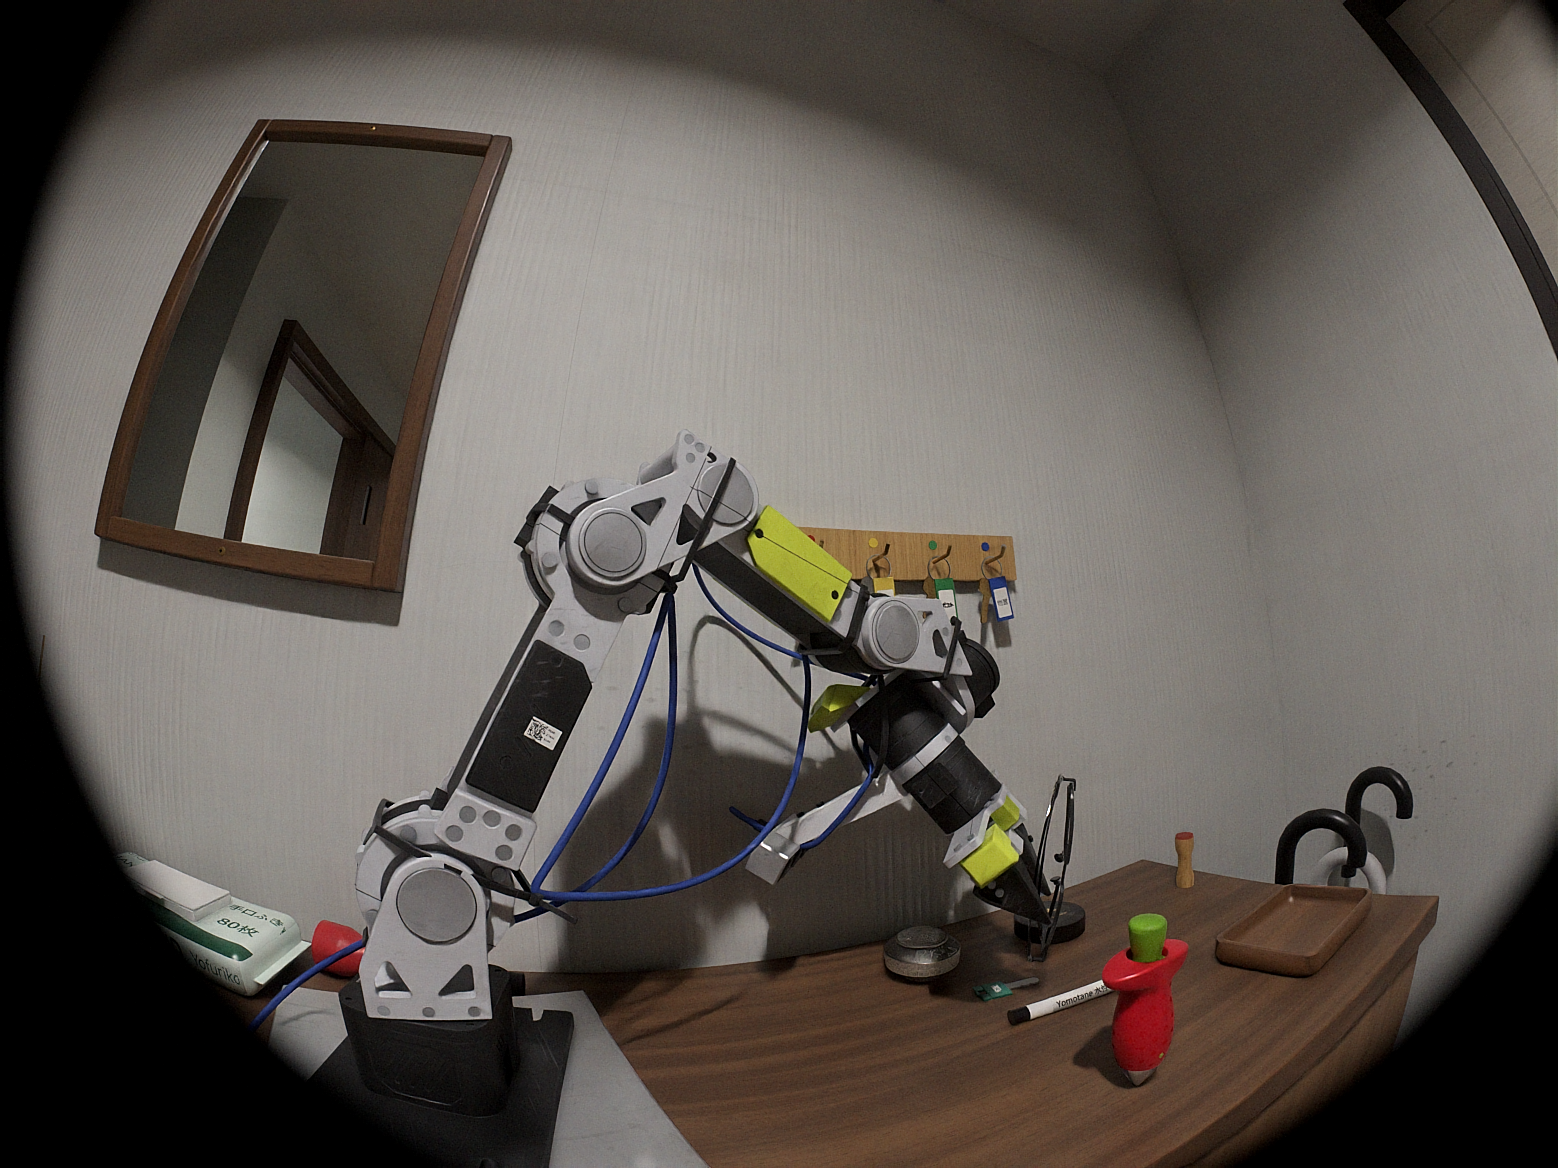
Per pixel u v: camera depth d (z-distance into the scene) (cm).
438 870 19.7
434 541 45.2
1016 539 66.7
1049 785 57.2
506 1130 13.9
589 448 53.2
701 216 66.9
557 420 52.9
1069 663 63.4
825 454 61.8
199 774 29.5
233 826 29.4
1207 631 73.2
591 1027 26.1
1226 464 87.2
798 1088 23.5
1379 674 60.4
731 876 44.1
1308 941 28.0
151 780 26.6
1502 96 45.6
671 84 73.1
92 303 35.2
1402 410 62.5
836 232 73.3
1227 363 92.3
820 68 85.2
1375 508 65.3
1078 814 57.1
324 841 32.8
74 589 27.8
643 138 68.1
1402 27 59.3
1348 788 60.0
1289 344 80.9
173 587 33.8
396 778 37.4
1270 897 35.0
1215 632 73.8
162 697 30.1
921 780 37.0
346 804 34.8
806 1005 33.5
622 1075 21.6
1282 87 79.6
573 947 37.2
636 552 30.6
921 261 76.8
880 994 34.9
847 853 48.0
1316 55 72.2
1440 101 52.8
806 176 75.1
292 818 32.3
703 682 49.6
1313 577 73.2
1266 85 82.7
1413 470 60.4
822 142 78.7
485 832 21.8
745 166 72.1
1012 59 109.6
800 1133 19.2
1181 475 81.7
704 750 47.4
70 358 32.6
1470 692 47.2
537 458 51.1
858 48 91.0
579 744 44.0
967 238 81.9
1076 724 61.0
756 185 71.5
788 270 68.5
